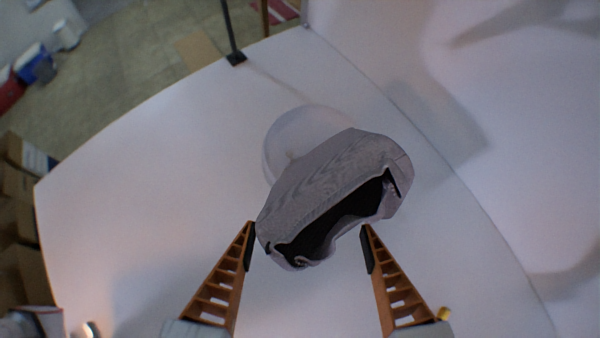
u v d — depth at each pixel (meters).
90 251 0.510
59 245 0.504
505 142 0.432
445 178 0.622
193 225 0.558
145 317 0.458
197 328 0.081
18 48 1.606
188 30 2.048
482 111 0.453
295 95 0.717
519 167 0.422
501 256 0.529
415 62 0.552
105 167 0.611
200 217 0.567
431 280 0.513
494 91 0.400
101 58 1.941
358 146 0.137
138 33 2.074
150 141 0.648
